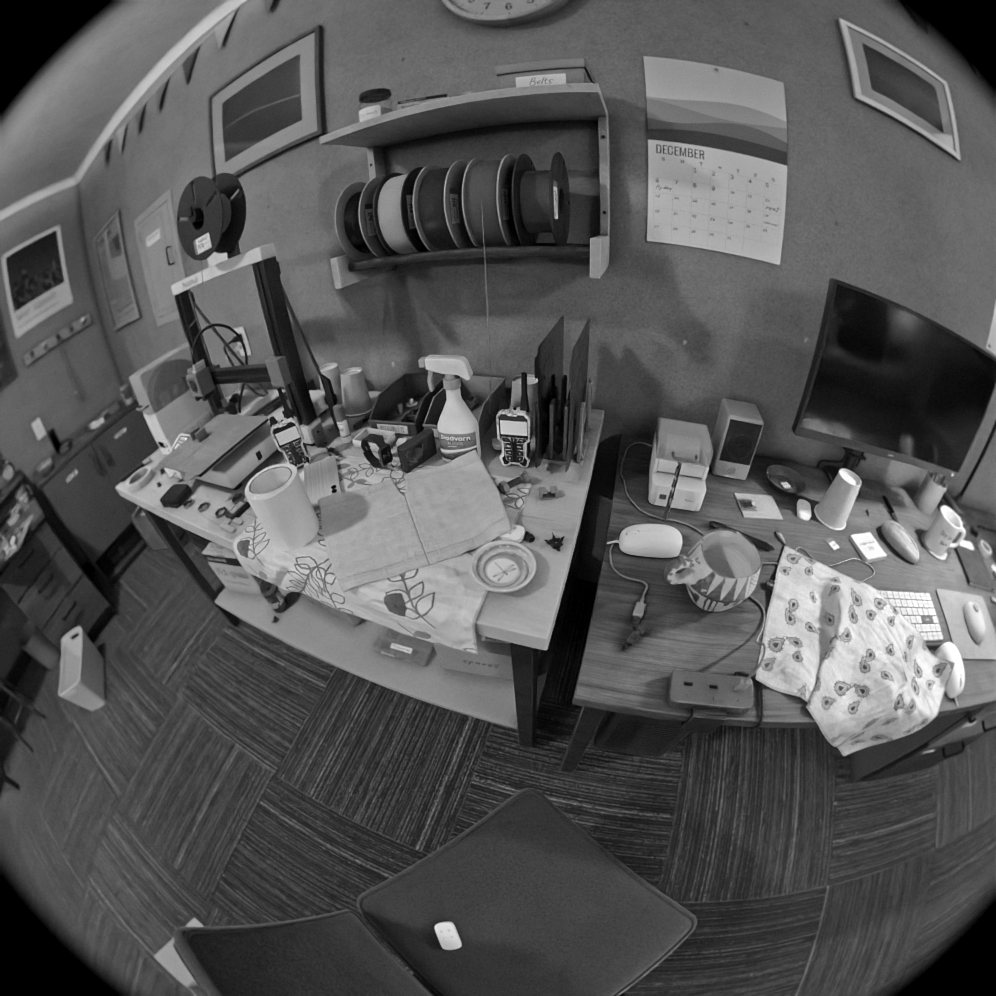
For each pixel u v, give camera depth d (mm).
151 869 471
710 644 521
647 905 384
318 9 346
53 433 1133
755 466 860
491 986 268
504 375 1004
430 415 891
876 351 479
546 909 403
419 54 481
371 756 1014
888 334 448
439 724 1110
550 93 399
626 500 787
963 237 303
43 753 577
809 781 780
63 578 1004
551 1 321
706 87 409
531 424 735
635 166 588
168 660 1199
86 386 1380
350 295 965
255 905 530
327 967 189
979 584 445
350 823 830
